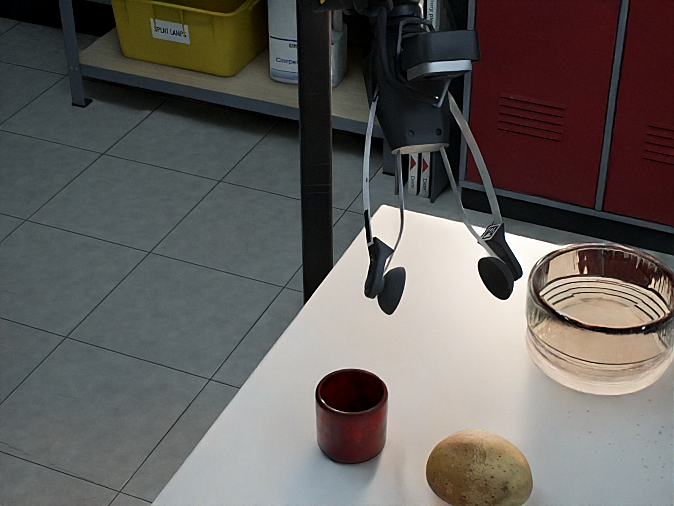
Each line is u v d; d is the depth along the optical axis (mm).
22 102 3161
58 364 2325
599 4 2364
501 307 1236
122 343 2375
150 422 2196
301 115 1517
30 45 3430
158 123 3070
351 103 2897
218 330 2407
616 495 1029
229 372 2306
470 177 2683
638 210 2561
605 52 2410
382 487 1037
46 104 3152
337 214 2737
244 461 1062
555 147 2562
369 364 1166
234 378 2292
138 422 2196
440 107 1051
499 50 2498
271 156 2940
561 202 2626
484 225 2701
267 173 2878
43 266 2580
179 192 2812
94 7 3427
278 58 2943
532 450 1072
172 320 2432
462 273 1283
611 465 1057
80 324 2422
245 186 2832
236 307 2466
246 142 2994
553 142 2558
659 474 1048
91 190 2819
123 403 2237
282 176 2867
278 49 2930
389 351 1181
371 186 2831
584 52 2427
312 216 1596
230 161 2922
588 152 2538
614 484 1039
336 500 1025
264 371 1158
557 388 1137
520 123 2563
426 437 1086
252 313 2450
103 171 2886
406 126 1039
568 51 2440
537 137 2567
